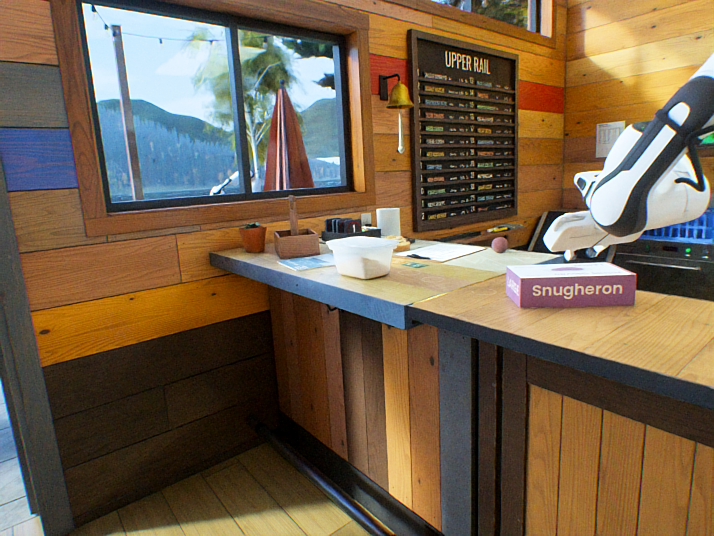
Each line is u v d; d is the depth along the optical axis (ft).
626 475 3.252
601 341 2.514
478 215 10.469
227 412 7.030
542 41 11.580
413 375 4.773
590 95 12.107
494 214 10.846
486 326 2.852
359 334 5.427
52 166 5.211
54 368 5.451
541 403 3.720
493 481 4.167
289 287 4.777
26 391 5.270
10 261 5.036
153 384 6.242
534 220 12.338
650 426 3.069
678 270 9.219
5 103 4.871
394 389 5.059
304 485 6.439
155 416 6.313
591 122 12.197
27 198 5.092
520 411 3.860
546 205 12.675
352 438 5.926
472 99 9.860
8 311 5.075
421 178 9.195
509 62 10.719
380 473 5.547
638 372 2.167
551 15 11.740
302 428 7.000
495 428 4.058
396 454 5.221
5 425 8.492
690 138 1.833
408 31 8.506
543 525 3.891
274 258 5.732
